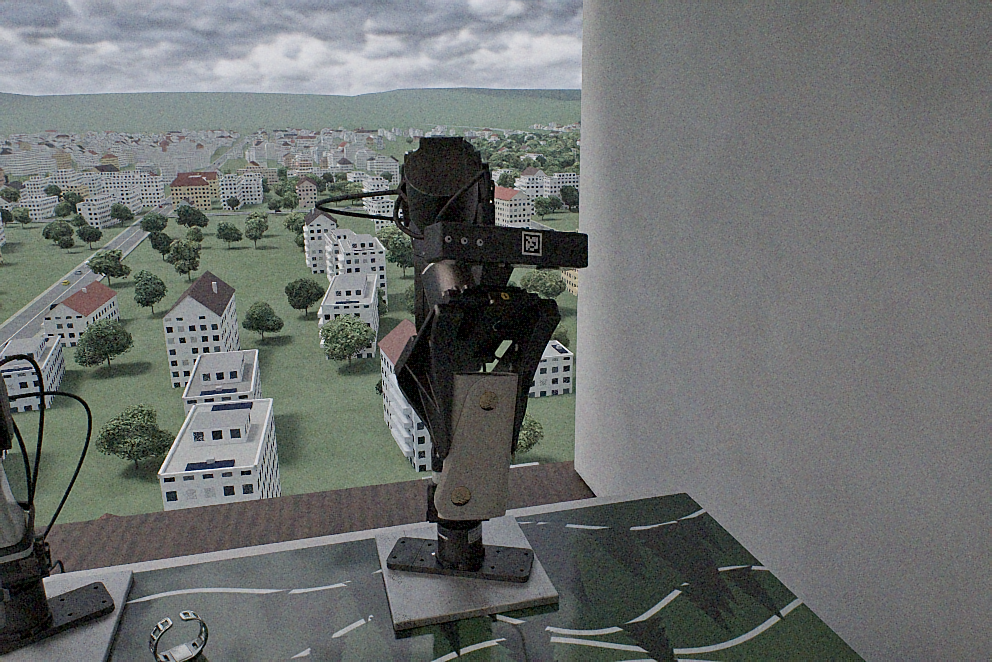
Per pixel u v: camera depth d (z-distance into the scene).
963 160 1.193
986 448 1.195
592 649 0.917
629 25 2.311
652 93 2.200
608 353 2.688
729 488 1.961
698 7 1.918
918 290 1.302
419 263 0.647
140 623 0.977
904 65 1.292
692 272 2.058
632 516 1.215
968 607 1.254
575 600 1.009
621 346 2.570
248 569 1.090
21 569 0.881
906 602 1.388
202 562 1.114
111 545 2.664
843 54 1.432
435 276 0.624
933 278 1.269
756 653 0.906
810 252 1.572
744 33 1.735
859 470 1.481
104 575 1.058
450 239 0.528
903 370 1.350
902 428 1.363
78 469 0.982
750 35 1.713
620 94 2.414
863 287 1.430
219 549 2.629
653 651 0.912
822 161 1.513
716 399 1.989
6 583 0.885
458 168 0.591
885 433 1.405
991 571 1.204
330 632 0.954
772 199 1.683
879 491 1.433
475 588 1.016
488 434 0.600
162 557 2.587
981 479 1.209
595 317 2.782
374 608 0.999
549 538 1.156
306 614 0.990
